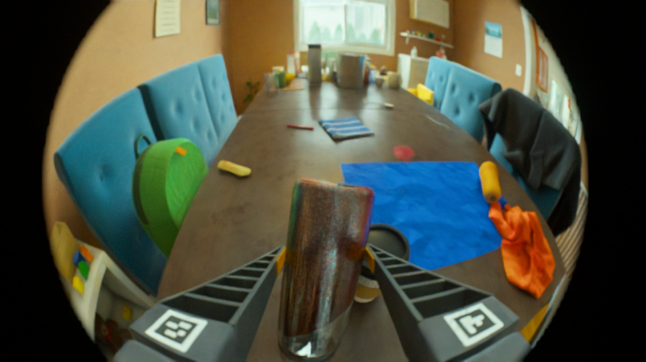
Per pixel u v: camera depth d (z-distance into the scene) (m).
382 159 0.529
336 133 0.607
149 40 0.719
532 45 0.707
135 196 0.379
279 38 2.126
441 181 0.455
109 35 0.361
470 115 0.949
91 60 0.315
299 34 2.105
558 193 0.327
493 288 0.228
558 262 0.190
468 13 1.484
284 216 0.381
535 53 0.750
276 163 0.516
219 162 0.527
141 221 0.402
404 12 1.897
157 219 0.401
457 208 0.382
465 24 1.661
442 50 2.177
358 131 0.640
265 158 0.535
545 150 0.382
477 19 1.383
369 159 0.528
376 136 0.632
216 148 1.131
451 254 0.298
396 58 2.313
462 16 1.634
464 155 0.559
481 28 1.402
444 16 1.711
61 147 0.176
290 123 0.711
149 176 0.384
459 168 0.500
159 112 0.616
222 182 0.460
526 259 0.245
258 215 0.382
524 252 0.258
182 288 0.254
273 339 0.211
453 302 0.068
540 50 1.322
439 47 2.159
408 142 0.608
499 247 0.289
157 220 0.402
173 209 0.421
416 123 0.737
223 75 1.238
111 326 0.305
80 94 0.325
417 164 0.511
